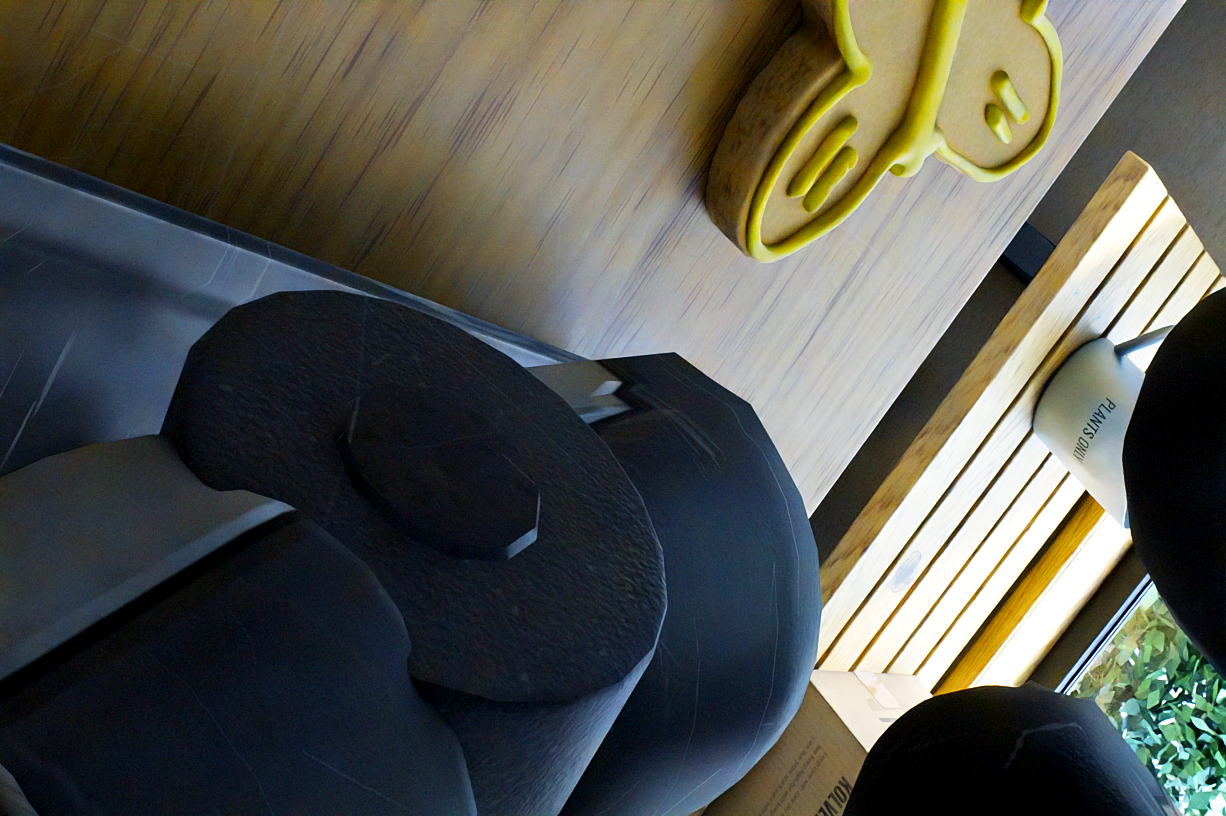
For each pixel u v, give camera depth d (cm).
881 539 156.9
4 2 16.2
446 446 7.2
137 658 5.2
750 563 8.4
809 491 33.4
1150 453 7.7
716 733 8.3
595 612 6.9
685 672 7.9
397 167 20.9
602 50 22.0
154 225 16.3
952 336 202.4
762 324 28.6
